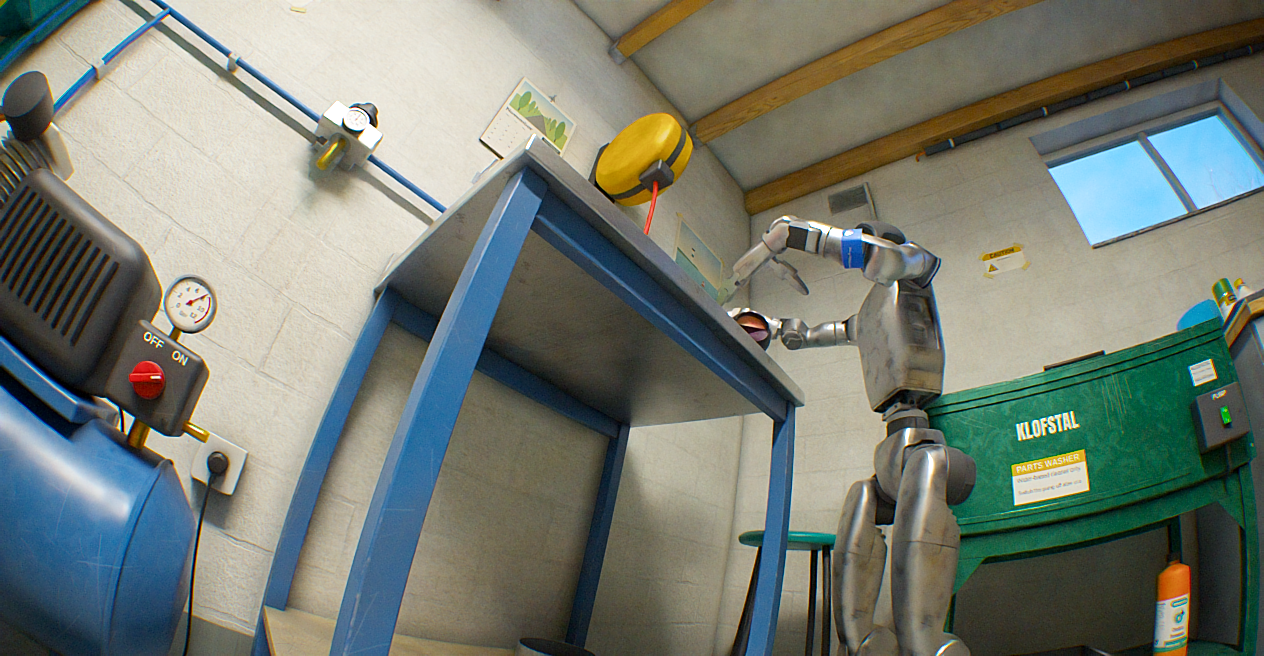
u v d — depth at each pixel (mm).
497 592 855
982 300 1276
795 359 1789
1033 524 530
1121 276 846
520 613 876
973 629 788
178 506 302
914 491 530
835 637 1077
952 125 1600
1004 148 1405
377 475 750
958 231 1462
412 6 1034
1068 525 478
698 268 1828
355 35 884
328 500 665
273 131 709
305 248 740
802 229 714
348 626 237
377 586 263
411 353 870
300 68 764
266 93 699
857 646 580
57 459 173
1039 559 751
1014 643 669
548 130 1336
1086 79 1050
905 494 551
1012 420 660
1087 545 612
